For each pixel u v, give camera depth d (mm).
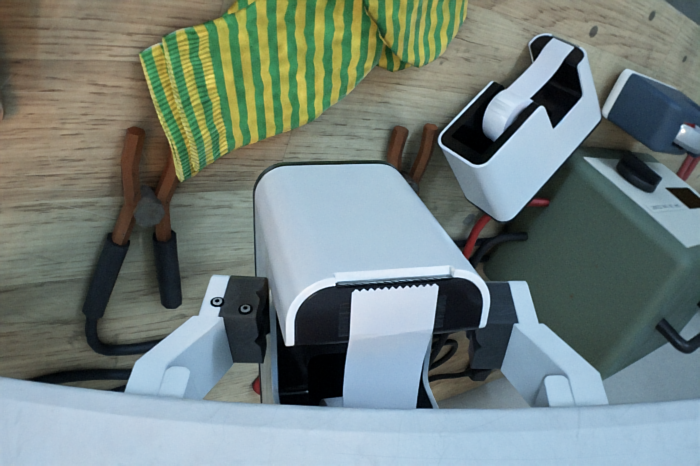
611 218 440
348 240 129
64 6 213
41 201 270
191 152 281
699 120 450
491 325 132
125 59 247
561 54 362
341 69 298
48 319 324
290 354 156
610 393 943
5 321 305
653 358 1085
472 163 354
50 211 277
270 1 250
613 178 459
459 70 368
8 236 271
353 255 123
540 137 368
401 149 375
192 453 95
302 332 117
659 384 1017
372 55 300
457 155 363
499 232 546
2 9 197
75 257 306
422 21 302
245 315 134
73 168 269
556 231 487
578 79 364
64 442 94
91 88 247
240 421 100
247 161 329
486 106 379
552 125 377
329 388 183
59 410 100
